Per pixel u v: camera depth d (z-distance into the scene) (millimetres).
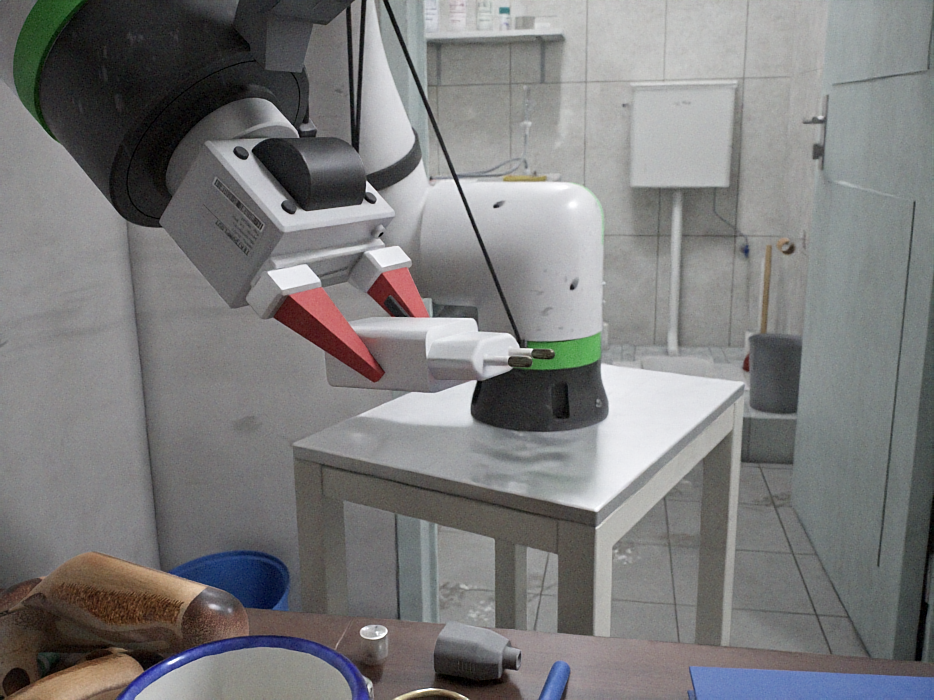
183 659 353
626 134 3654
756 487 2709
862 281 1921
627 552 2312
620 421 1000
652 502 897
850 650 1869
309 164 348
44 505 1416
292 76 390
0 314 1304
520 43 3645
